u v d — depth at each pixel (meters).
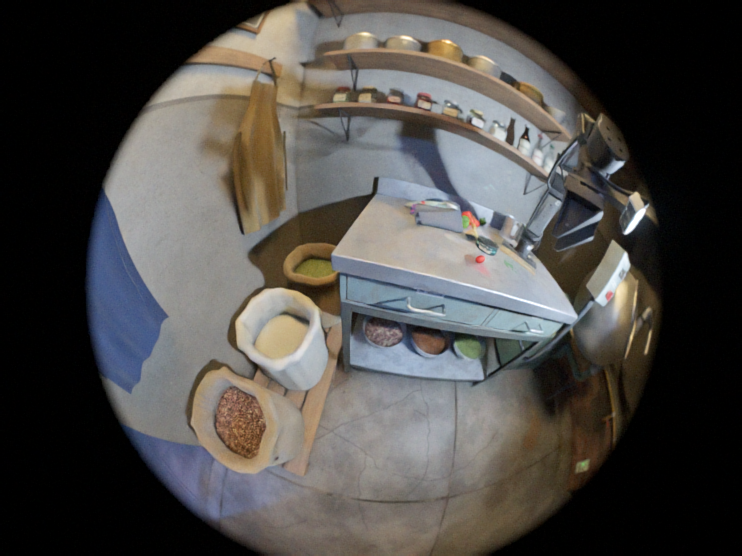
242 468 0.159
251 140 0.344
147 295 0.135
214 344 0.452
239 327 0.502
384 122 0.558
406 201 0.751
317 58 0.264
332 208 0.918
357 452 0.587
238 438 0.292
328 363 0.869
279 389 0.695
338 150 0.683
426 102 0.377
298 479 0.394
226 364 0.516
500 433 0.617
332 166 0.747
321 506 0.285
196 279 0.353
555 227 0.128
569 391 0.652
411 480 0.463
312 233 1.054
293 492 0.317
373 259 0.346
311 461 0.500
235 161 0.333
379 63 0.282
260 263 0.728
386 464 0.544
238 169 0.364
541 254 0.792
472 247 0.482
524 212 0.672
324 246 0.983
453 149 0.586
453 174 0.674
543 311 0.332
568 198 0.100
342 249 0.359
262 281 0.773
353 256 0.345
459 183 0.696
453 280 0.334
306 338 0.538
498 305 0.352
